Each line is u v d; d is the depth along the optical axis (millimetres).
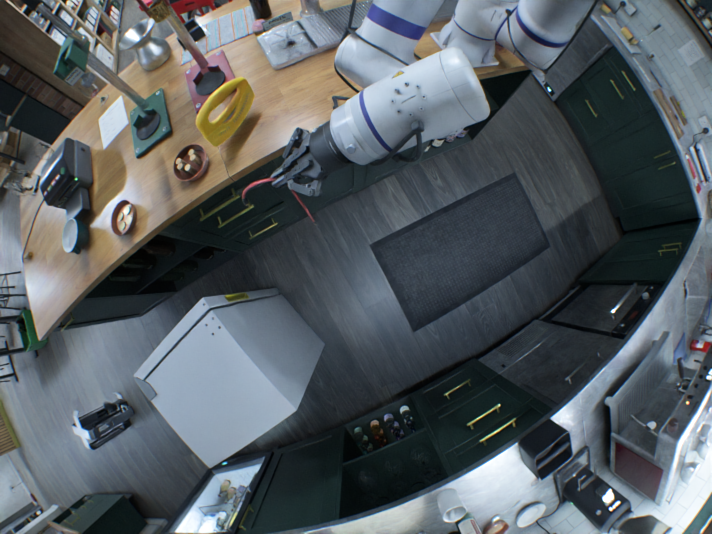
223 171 658
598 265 1455
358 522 650
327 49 670
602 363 699
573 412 665
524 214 1609
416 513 652
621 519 304
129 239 651
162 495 1517
